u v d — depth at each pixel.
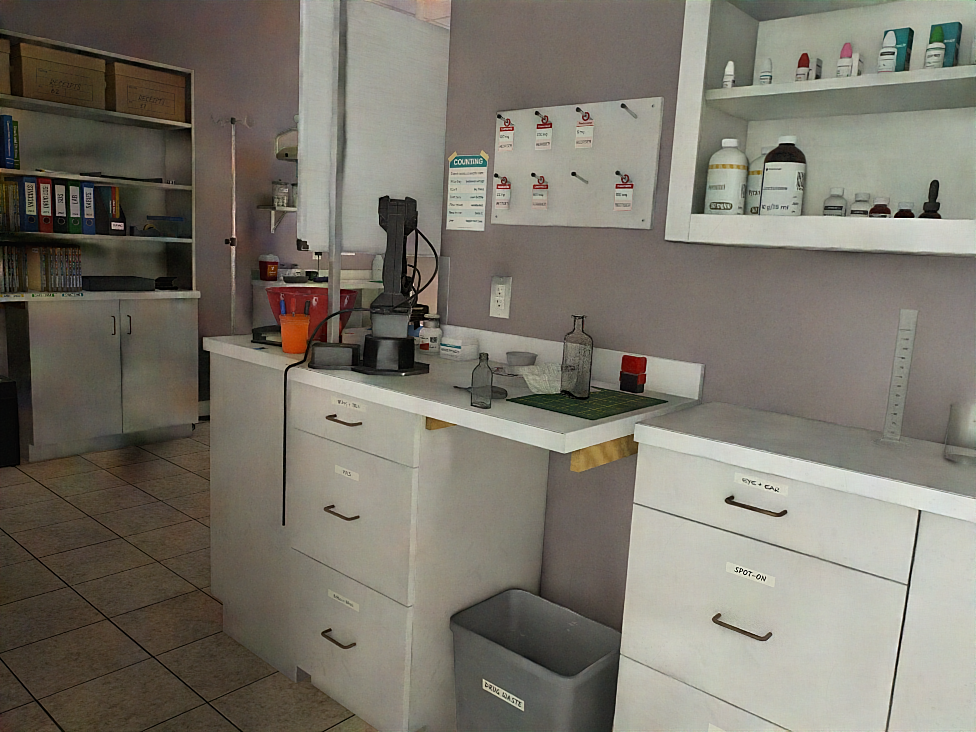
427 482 1.719
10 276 3.729
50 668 2.159
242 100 4.842
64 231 3.904
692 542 1.451
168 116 4.196
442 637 1.837
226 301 4.963
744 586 1.389
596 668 1.624
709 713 1.458
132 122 4.203
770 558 1.353
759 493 1.356
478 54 2.126
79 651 2.251
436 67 2.236
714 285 1.727
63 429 3.992
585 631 1.825
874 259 1.504
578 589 2.054
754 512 1.365
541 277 2.047
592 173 1.897
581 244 1.954
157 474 3.879
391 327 1.906
